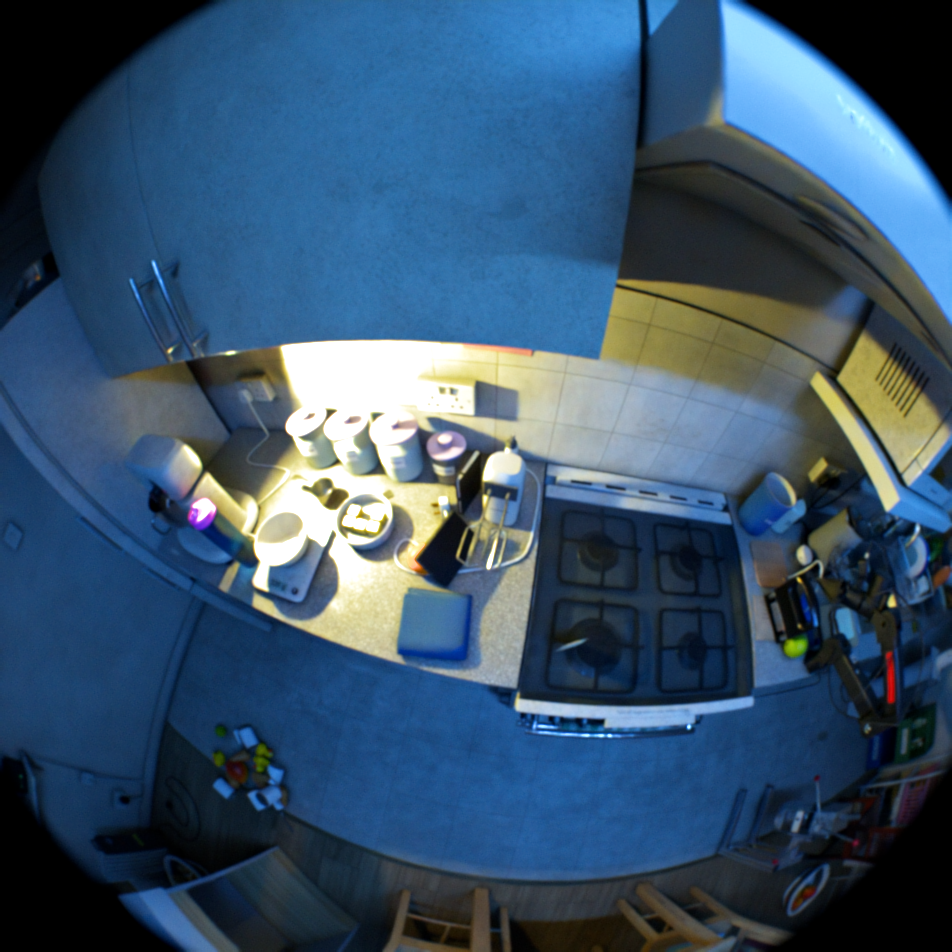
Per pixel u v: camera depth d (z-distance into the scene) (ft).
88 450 1.394
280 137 0.429
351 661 4.371
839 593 1.221
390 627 2.015
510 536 2.445
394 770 3.313
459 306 0.910
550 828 2.658
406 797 3.039
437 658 1.858
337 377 2.548
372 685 4.150
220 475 2.914
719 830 1.913
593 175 0.505
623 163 0.453
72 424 1.166
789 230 0.515
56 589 1.495
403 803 2.970
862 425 0.981
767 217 0.527
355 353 2.314
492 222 0.675
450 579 2.189
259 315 1.010
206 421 2.928
